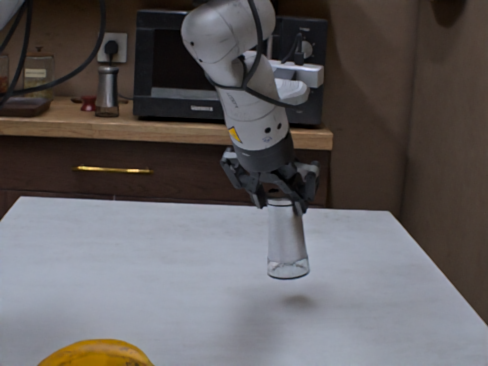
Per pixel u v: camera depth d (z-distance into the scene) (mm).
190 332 996
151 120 1862
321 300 1130
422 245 2060
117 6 2168
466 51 1741
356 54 2219
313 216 1575
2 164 1842
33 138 1830
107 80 1849
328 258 1320
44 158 1842
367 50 2217
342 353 955
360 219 1571
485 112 1603
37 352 901
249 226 1482
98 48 791
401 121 2268
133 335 974
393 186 2313
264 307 1094
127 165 1852
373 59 2223
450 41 1869
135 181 1861
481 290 1568
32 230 1371
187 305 1085
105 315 1030
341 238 1437
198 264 1256
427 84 2080
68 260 1232
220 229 1453
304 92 961
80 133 1800
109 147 1840
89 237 1356
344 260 1314
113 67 1852
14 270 1167
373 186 2312
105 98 1856
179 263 1255
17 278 1135
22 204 1533
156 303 1084
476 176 1648
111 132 1802
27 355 890
